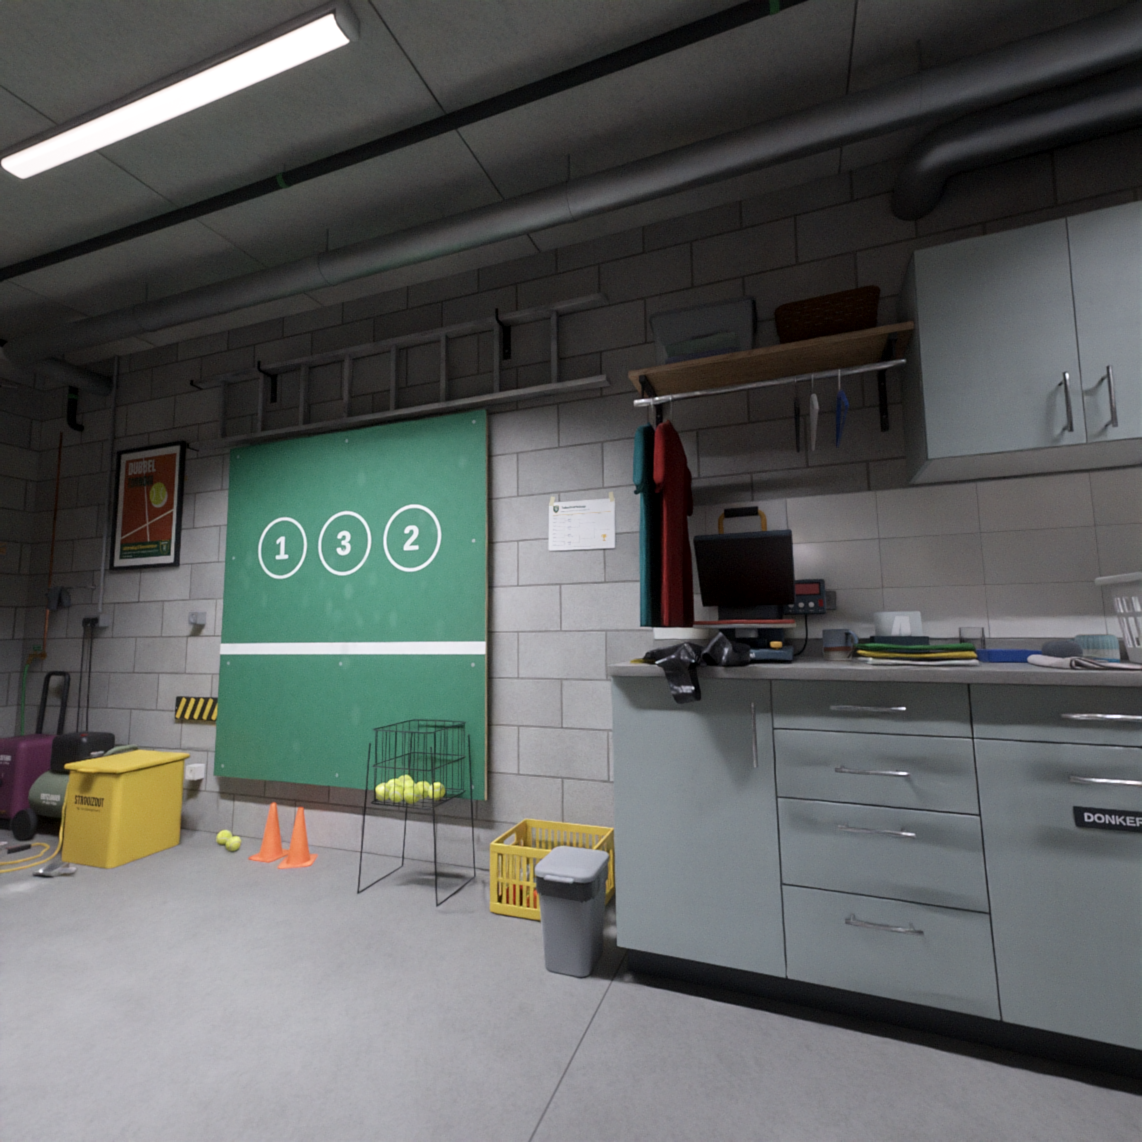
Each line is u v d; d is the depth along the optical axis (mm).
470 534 2641
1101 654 1736
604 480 2508
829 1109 1280
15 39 1771
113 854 2655
